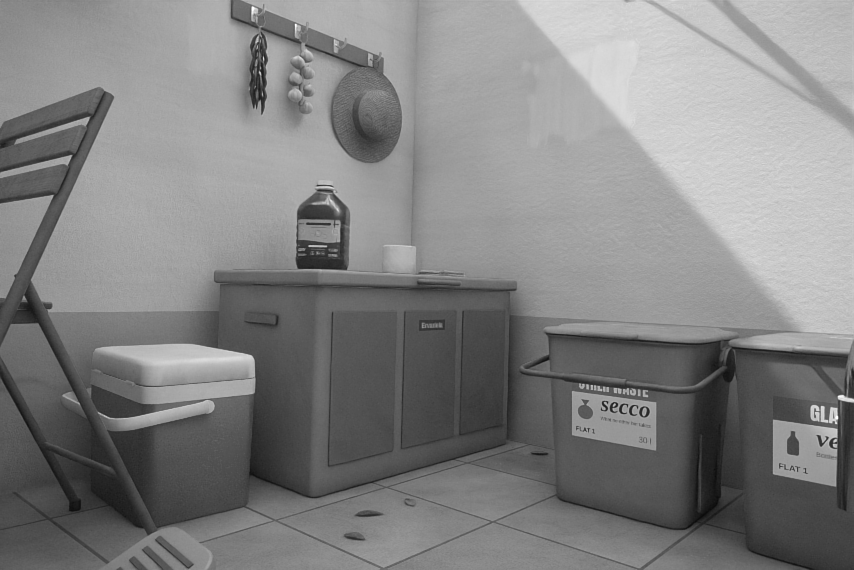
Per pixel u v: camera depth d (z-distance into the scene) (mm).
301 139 2090
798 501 1186
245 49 1931
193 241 1813
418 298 1754
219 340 1787
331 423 1523
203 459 1357
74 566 1110
